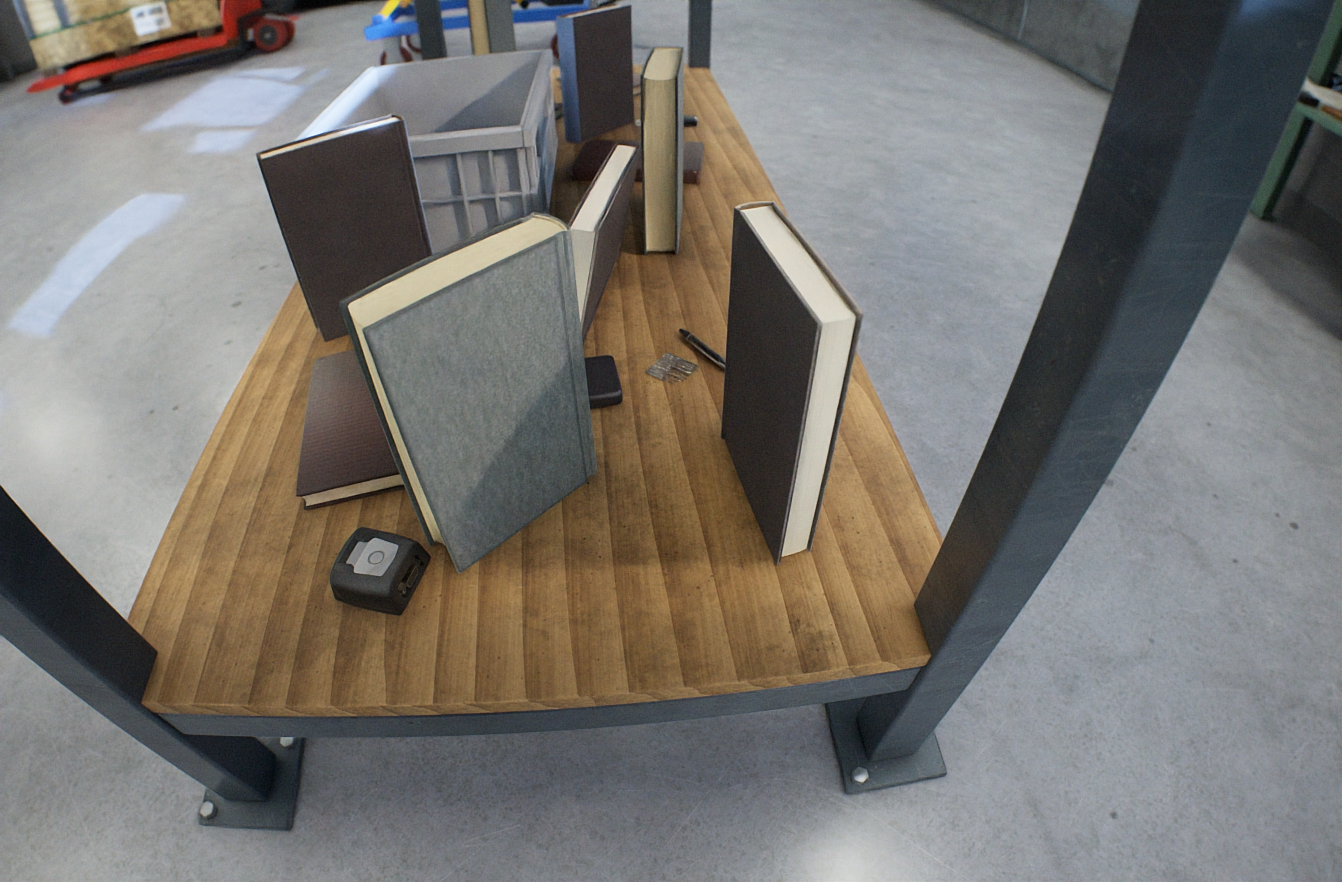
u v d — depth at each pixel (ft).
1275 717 1.971
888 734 1.778
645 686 1.414
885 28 9.904
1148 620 2.306
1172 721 2.004
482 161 2.372
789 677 1.442
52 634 1.043
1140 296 0.790
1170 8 0.614
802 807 1.867
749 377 1.597
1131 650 2.217
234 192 5.068
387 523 1.707
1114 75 7.915
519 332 1.380
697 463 1.890
